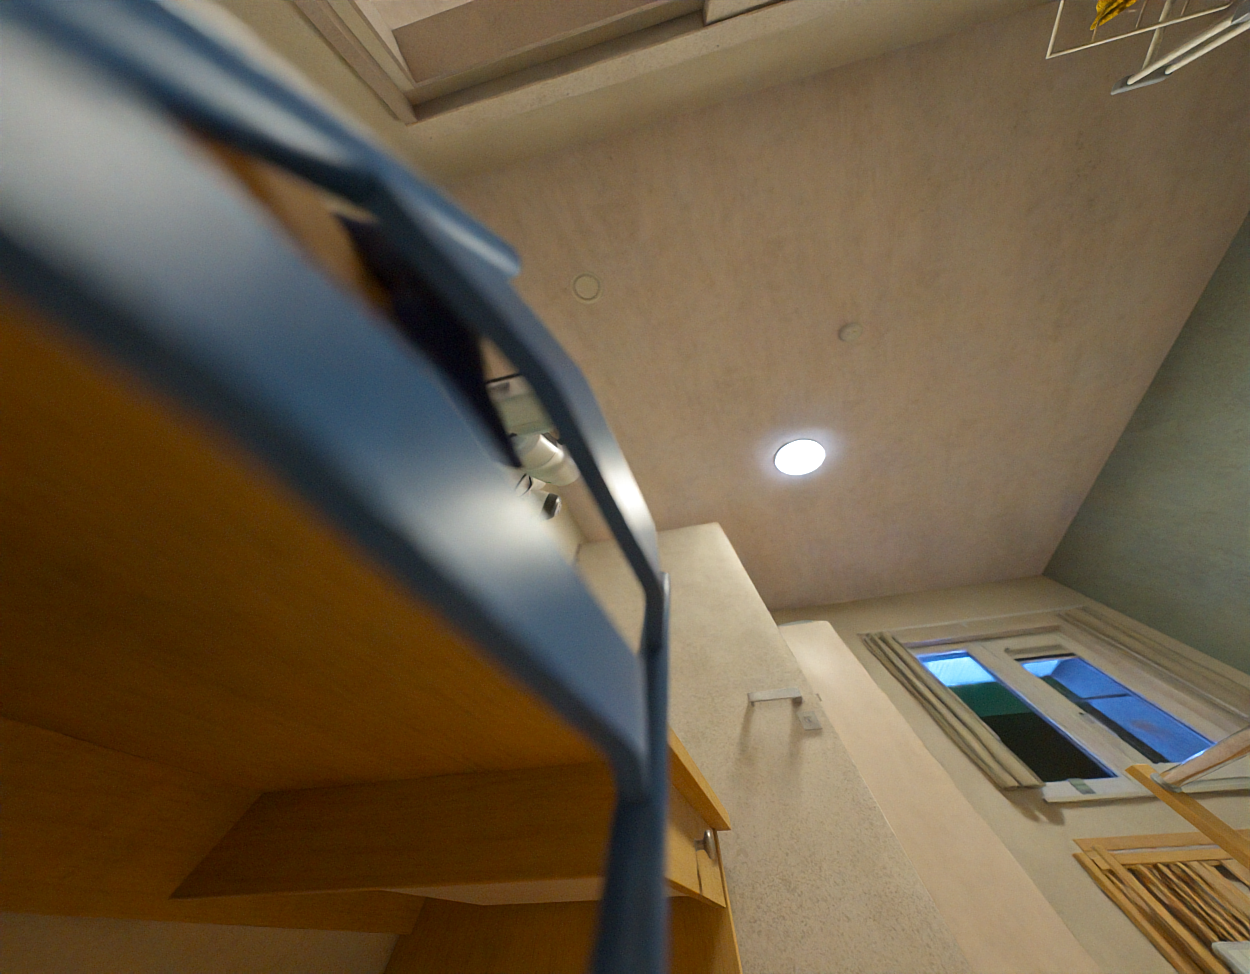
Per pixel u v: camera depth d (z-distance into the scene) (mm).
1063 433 1994
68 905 317
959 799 1287
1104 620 2152
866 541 2490
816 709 926
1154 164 1315
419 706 316
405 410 64
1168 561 1978
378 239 131
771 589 2797
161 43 56
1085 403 1887
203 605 225
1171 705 1806
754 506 2281
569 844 340
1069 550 2477
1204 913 1099
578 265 1478
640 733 124
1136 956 1136
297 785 446
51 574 205
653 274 1501
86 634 242
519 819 369
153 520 182
